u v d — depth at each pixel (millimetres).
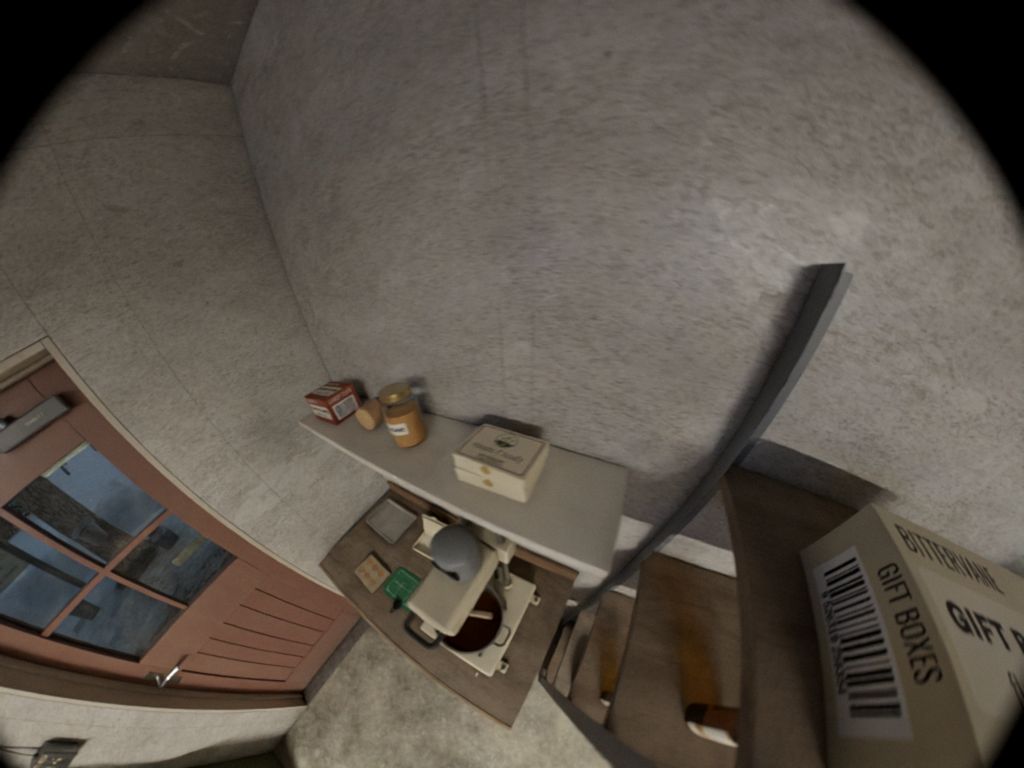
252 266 405
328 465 892
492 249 263
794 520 182
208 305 348
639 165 128
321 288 474
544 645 637
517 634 672
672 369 254
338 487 966
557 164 159
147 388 275
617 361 289
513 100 118
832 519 166
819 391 152
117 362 196
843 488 173
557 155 151
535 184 183
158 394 303
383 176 228
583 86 89
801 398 170
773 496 214
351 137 185
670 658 312
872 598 61
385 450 481
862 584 73
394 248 319
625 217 171
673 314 213
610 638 610
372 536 994
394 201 255
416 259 320
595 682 518
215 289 347
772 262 120
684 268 176
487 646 549
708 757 170
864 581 72
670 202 139
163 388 311
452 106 135
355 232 321
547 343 325
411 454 463
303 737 745
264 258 422
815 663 80
